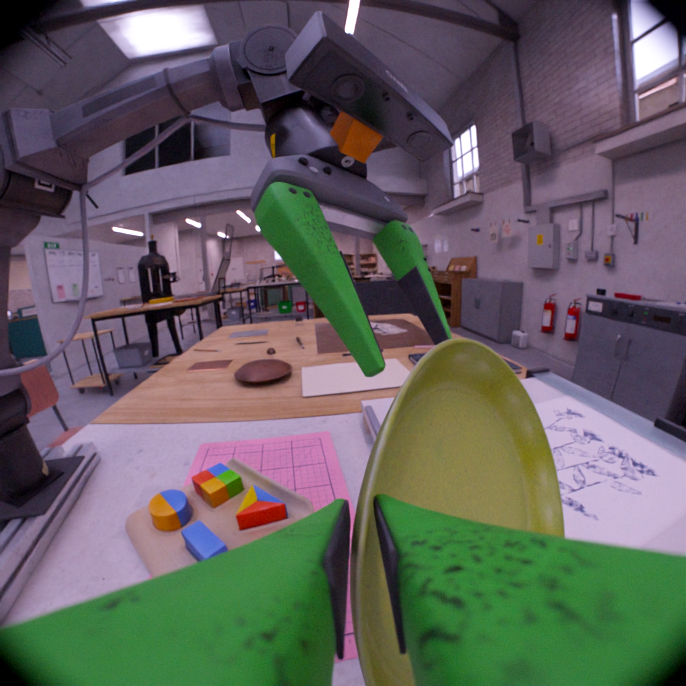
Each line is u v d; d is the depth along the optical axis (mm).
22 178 138
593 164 1944
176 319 7064
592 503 215
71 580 173
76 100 4171
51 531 213
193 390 685
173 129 191
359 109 122
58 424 1717
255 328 1495
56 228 4882
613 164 1738
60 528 228
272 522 277
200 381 748
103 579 184
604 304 1605
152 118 166
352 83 102
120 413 544
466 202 4188
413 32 2969
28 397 242
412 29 2919
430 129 142
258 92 154
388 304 3444
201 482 303
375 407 490
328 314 122
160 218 5574
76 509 262
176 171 5463
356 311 115
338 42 82
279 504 279
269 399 630
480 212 4177
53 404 856
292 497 312
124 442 433
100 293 3868
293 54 92
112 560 207
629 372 1427
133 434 463
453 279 4595
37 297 2544
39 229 4779
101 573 190
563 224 2541
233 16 3525
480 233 4302
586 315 1791
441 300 5593
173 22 3545
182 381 749
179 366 889
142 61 4337
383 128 140
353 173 172
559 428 361
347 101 114
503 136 3128
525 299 3448
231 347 1114
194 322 4971
